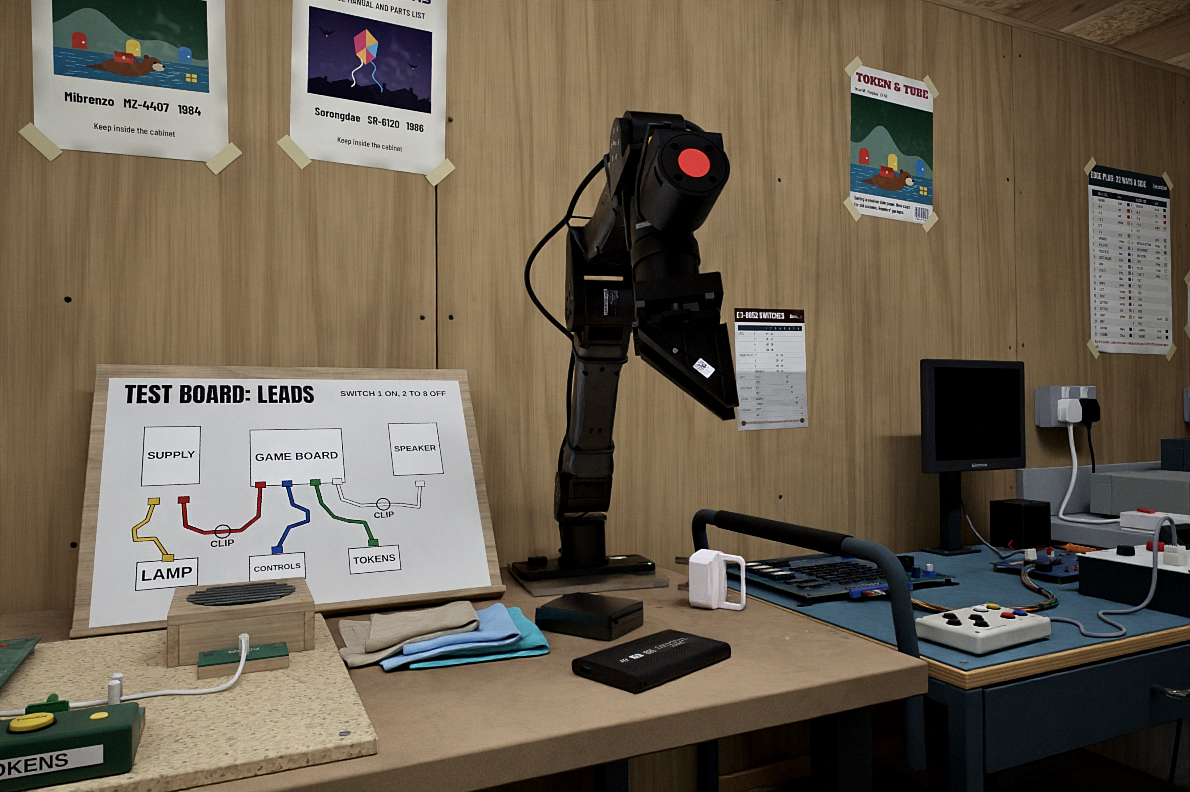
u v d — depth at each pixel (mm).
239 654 672
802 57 1426
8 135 929
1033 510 1500
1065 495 1635
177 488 896
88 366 959
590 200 1245
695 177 621
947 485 1463
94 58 966
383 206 1110
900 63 1526
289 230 1058
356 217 1094
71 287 953
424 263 1133
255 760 500
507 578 1088
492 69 1180
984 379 1427
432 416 1065
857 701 682
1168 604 1026
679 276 645
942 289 1563
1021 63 1672
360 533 946
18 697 611
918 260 1538
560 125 1225
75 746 469
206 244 1015
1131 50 3024
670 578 1079
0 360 922
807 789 1266
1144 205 1841
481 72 1173
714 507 1332
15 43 933
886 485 1494
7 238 927
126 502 869
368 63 1104
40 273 940
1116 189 1798
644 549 1275
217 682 642
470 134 1165
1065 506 1680
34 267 938
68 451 949
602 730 580
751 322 1369
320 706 588
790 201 1409
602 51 1258
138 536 855
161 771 483
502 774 547
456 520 999
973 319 1598
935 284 1556
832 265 1447
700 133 636
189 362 1005
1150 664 938
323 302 1074
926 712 1527
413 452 1027
